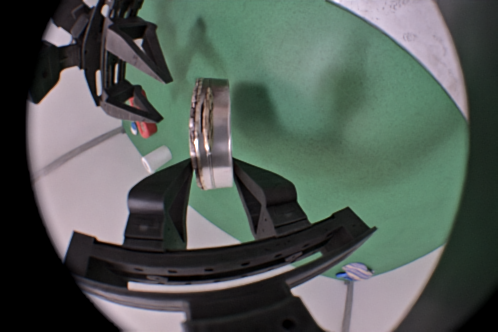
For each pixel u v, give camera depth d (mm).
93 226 122
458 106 114
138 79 261
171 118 262
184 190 85
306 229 64
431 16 89
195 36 180
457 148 136
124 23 55
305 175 219
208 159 90
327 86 164
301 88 173
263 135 211
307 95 174
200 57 191
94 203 168
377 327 135
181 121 254
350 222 69
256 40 163
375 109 158
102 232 137
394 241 235
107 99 80
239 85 192
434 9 83
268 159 225
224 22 162
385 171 182
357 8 114
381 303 213
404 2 94
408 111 146
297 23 144
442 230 191
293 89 176
